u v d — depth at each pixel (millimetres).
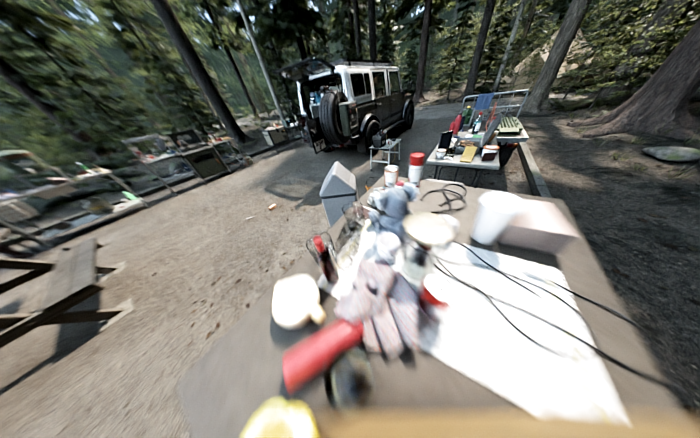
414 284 441
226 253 1991
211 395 324
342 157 4384
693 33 2403
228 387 330
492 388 281
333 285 472
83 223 2863
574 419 203
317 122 2523
